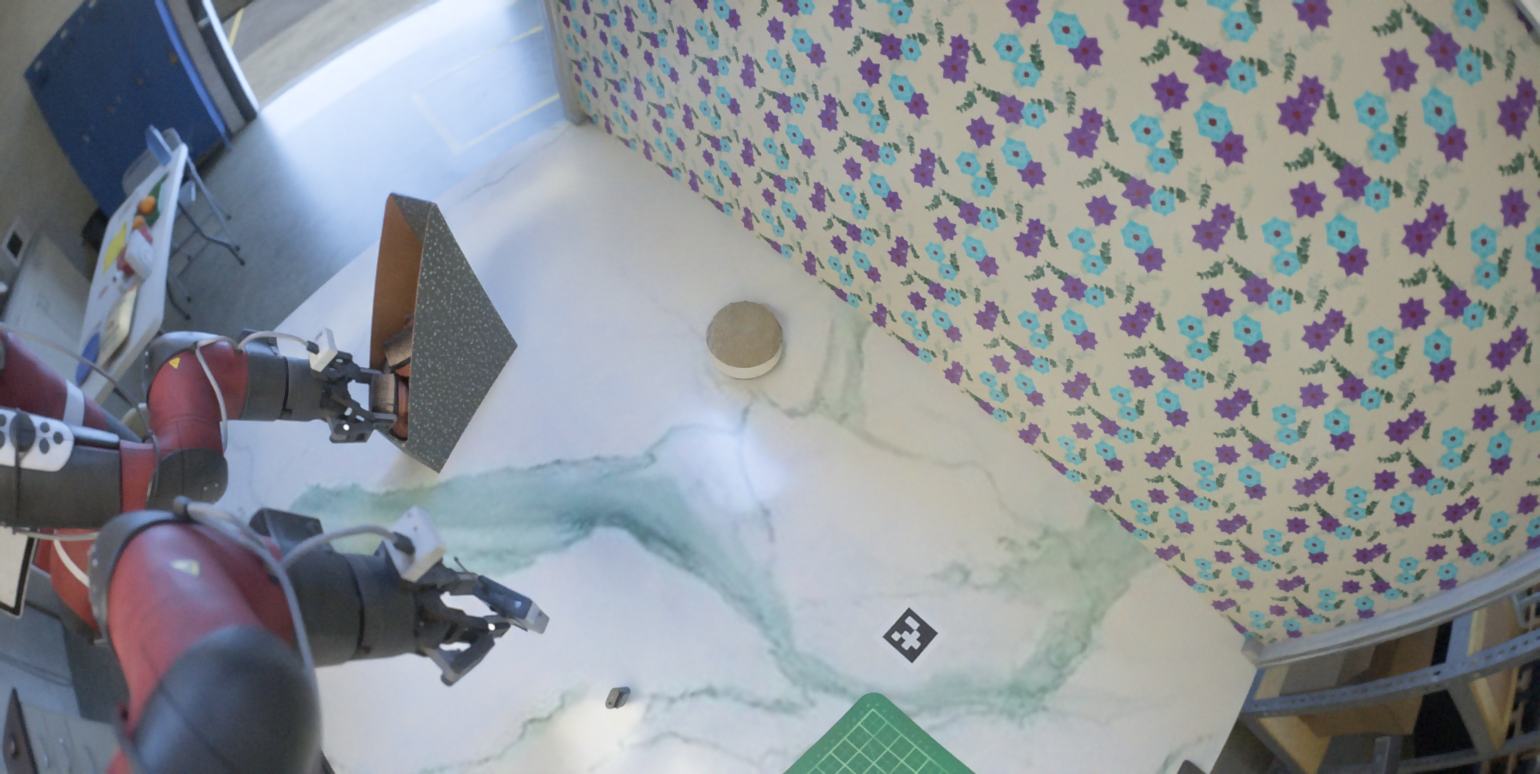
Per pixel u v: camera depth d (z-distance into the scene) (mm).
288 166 2197
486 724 553
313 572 226
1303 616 529
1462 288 209
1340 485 405
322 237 1914
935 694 623
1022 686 629
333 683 532
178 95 1678
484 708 563
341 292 861
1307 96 255
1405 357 286
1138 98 373
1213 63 302
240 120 2461
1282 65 257
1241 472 517
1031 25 397
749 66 682
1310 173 290
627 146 1080
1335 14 195
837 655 644
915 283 756
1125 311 529
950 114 530
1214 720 588
